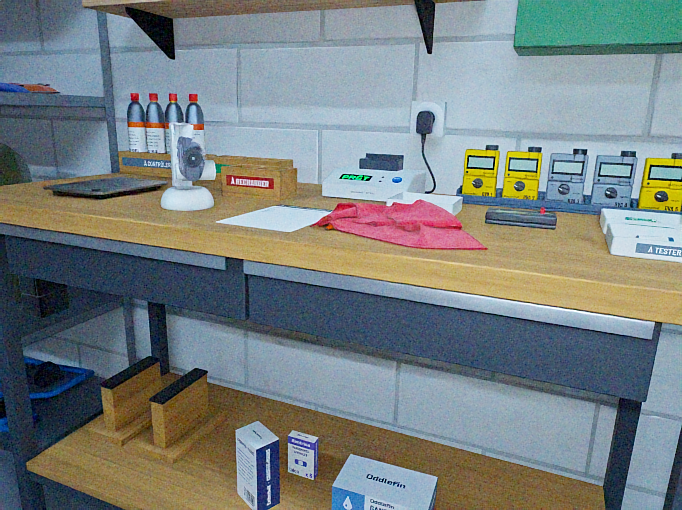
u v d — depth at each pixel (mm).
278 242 765
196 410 1415
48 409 1719
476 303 694
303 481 1240
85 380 1909
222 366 1701
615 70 1078
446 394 1404
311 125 1378
